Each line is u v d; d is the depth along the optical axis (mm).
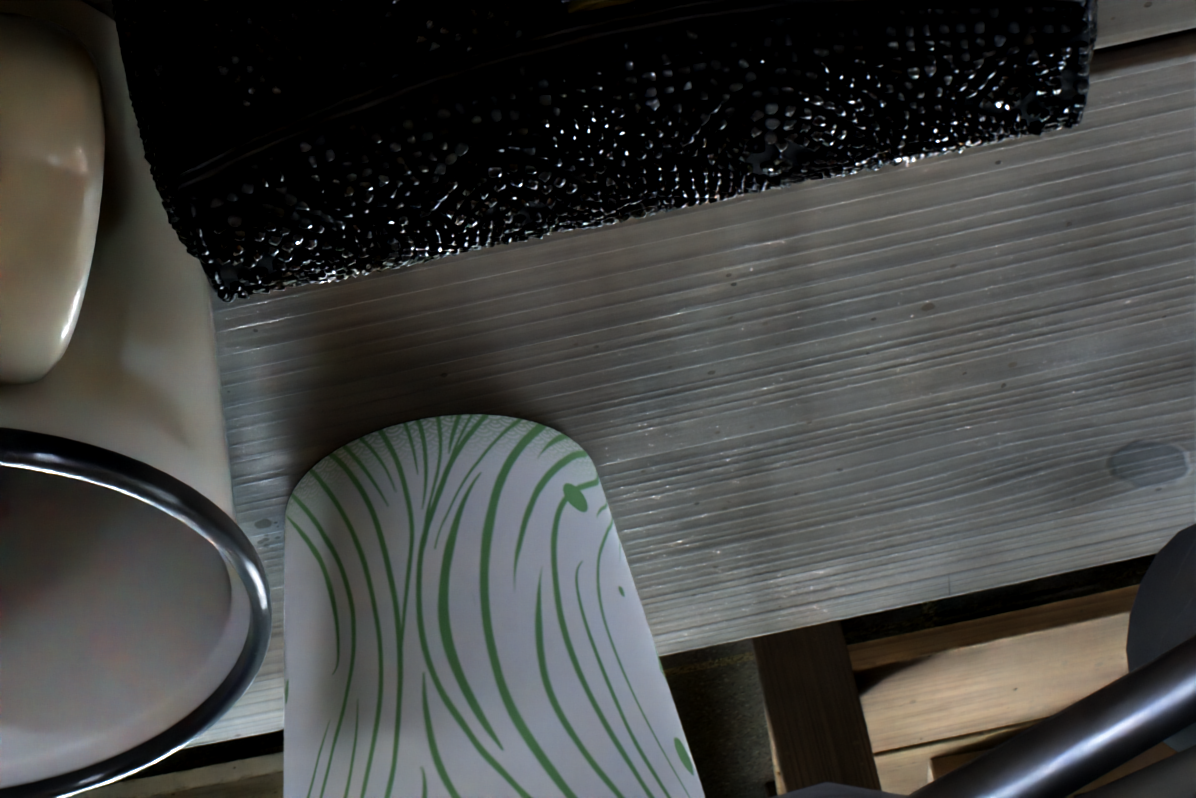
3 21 320
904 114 306
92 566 389
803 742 1827
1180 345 462
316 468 464
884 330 450
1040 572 515
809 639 1871
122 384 333
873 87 304
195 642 365
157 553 381
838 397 464
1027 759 72
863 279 439
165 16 309
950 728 1932
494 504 444
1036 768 72
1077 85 306
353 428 458
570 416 461
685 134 306
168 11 310
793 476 481
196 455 339
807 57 301
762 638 1880
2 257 304
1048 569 514
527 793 406
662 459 473
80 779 374
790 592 512
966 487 490
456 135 306
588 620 433
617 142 306
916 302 445
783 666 1863
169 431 336
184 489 326
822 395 463
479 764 410
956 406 469
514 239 322
